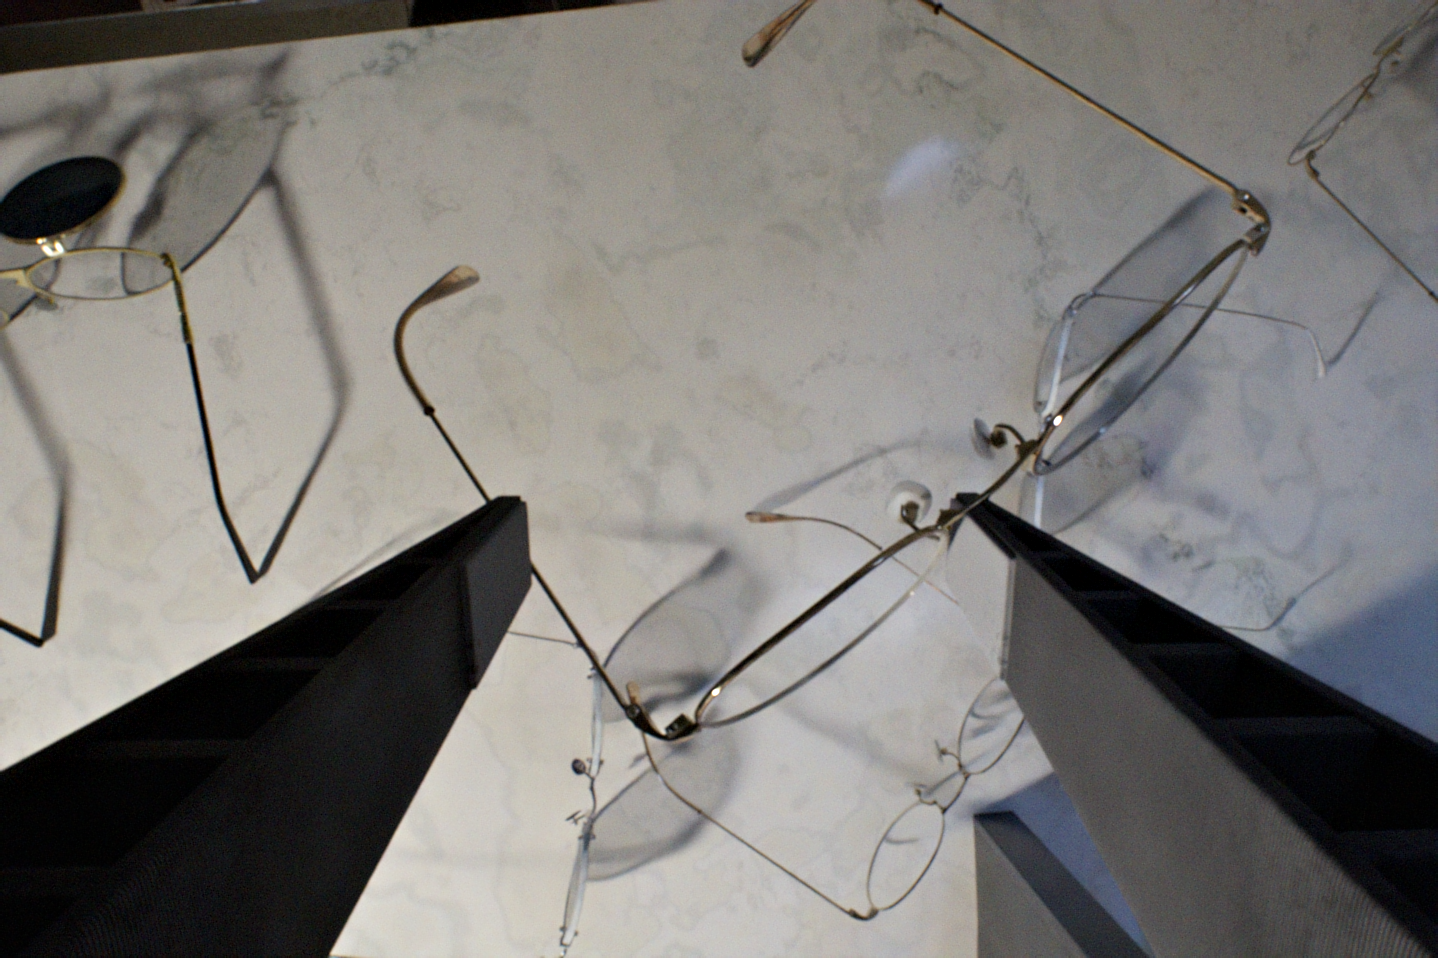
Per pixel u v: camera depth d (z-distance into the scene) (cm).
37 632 38.4
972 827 42.0
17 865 6.5
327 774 7.9
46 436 38.5
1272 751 7.4
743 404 41.2
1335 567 43.8
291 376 39.5
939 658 41.9
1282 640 43.5
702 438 41.1
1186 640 9.7
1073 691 10.0
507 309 40.3
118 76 38.9
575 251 40.6
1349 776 7.5
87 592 38.6
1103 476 42.7
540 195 40.5
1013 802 42.2
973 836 42.0
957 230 42.2
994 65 42.5
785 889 41.2
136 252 35.4
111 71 38.9
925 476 42.0
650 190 41.0
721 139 41.3
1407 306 44.2
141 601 38.8
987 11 42.5
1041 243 42.6
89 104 38.8
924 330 42.0
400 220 39.9
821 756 41.4
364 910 39.5
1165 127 43.2
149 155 39.0
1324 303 43.8
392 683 9.4
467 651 12.0
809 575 41.4
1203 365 43.3
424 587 10.6
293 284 39.5
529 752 40.2
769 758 41.2
